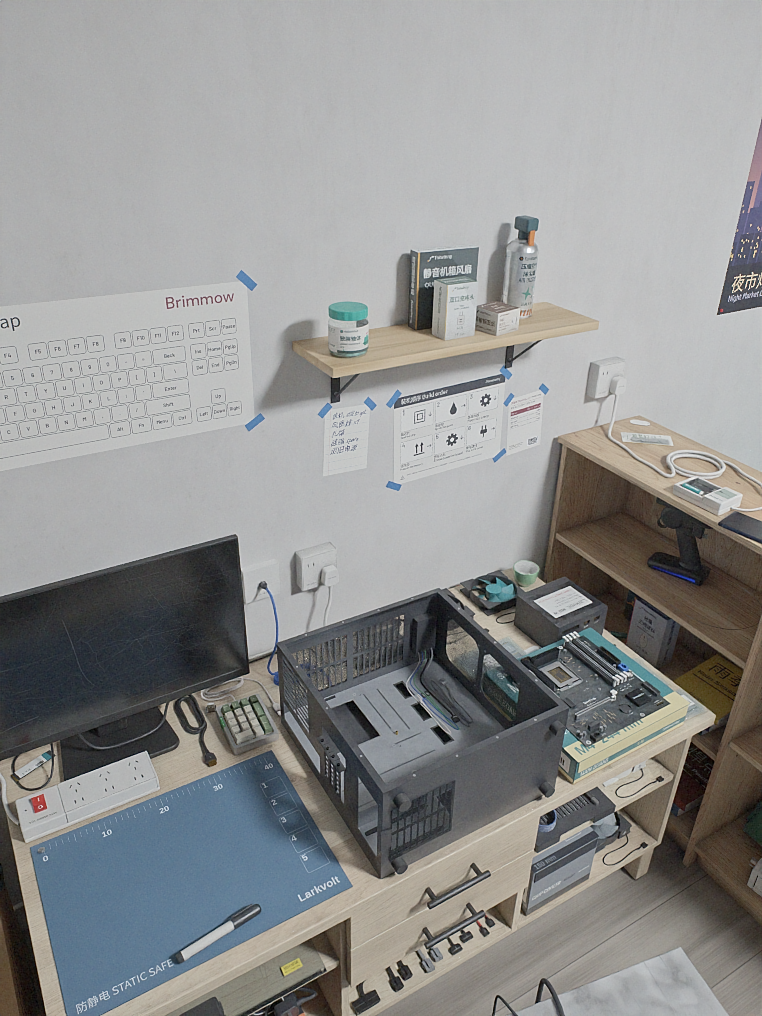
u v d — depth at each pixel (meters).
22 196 1.153
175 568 1.382
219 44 1.196
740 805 1.932
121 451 1.403
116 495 1.435
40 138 1.132
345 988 1.401
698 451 1.841
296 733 1.525
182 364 1.388
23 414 1.288
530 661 1.631
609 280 1.821
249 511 1.597
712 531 1.938
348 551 1.781
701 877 1.913
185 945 1.178
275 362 1.480
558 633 1.727
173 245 1.292
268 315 1.431
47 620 1.300
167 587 1.391
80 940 1.182
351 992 1.524
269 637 1.774
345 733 1.282
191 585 1.415
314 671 1.562
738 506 1.638
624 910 1.836
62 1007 1.100
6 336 1.224
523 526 2.051
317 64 1.281
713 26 1.652
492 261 1.630
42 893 1.248
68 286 1.238
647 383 2.051
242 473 1.550
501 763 1.310
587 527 2.106
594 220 1.720
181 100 1.203
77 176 1.177
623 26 1.541
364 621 1.571
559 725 1.326
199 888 1.259
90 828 1.354
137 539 1.496
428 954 1.591
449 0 1.345
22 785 1.429
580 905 1.845
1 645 1.278
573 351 1.863
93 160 1.179
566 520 2.081
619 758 1.504
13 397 1.269
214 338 1.397
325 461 1.638
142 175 1.222
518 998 1.659
